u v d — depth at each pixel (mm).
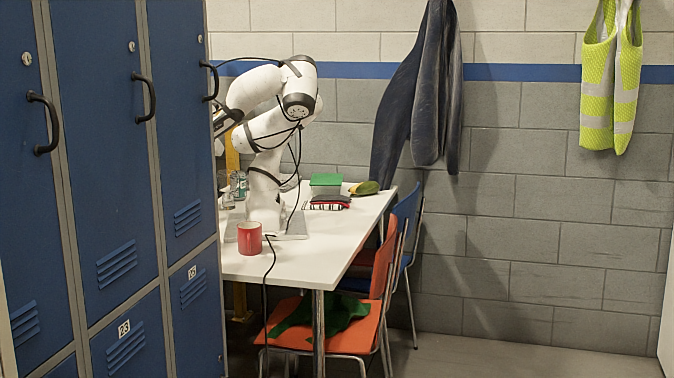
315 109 2188
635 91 2564
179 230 1599
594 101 2632
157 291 1514
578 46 2725
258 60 3098
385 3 2882
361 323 2352
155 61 1448
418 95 2797
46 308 1148
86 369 1269
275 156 2396
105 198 1297
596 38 2649
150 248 1473
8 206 1046
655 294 2901
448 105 2863
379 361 2973
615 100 2602
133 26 1357
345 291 2677
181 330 1639
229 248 2279
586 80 2632
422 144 2805
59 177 1161
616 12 2547
